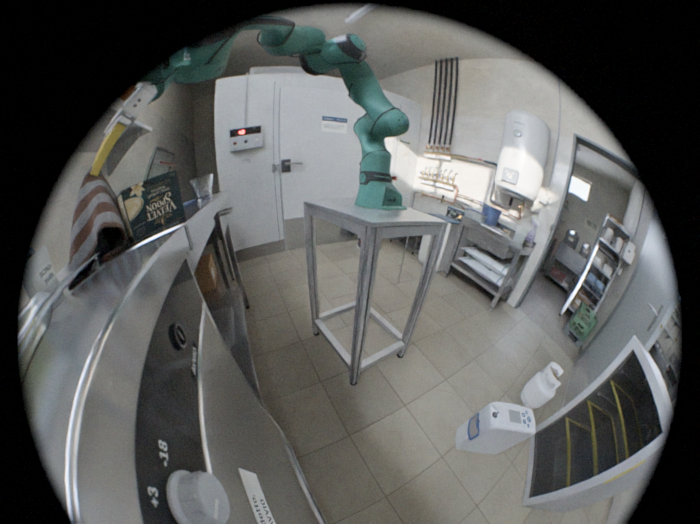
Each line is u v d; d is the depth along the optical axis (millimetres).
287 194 1746
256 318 1380
